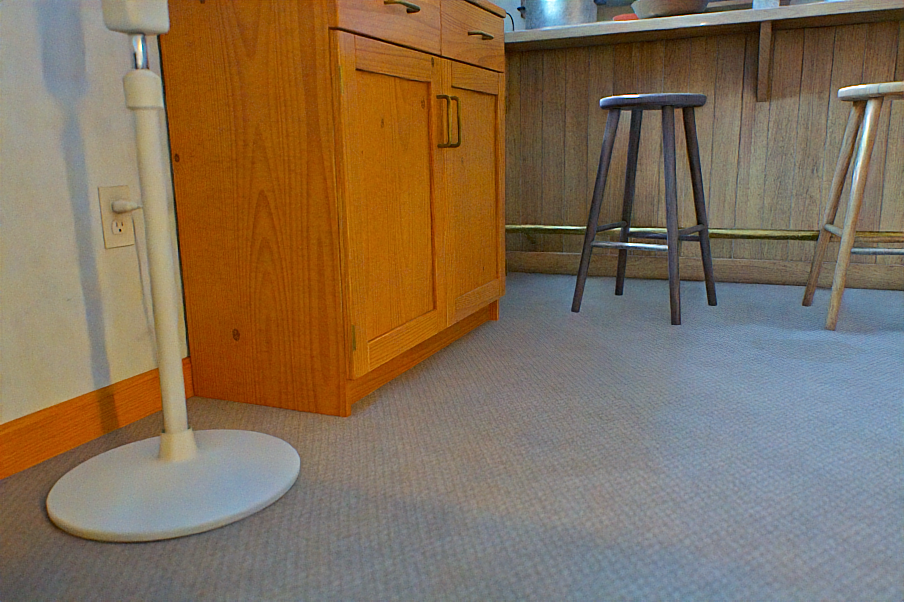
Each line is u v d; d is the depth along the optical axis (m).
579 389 1.576
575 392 1.557
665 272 2.858
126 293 1.421
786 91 2.590
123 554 0.960
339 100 1.312
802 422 1.366
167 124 1.492
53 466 1.239
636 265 2.898
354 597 0.855
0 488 1.162
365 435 1.343
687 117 2.245
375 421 1.412
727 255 2.768
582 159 2.916
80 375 1.336
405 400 1.528
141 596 0.867
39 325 1.255
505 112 2.110
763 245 2.712
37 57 1.224
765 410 1.431
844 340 1.928
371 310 1.480
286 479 1.128
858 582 0.868
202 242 1.495
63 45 1.267
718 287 2.684
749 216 2.712
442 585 0.875
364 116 1.409
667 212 2.123
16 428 1.213
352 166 1.357
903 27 2.424
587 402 1.494
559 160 2.953
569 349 1.892
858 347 1.860
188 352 1.584
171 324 1.105
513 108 2.989
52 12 1.245
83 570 0.925
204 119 1.436
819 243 2.274
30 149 1.221
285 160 1.379
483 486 1.129
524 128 2.986
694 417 1.400
